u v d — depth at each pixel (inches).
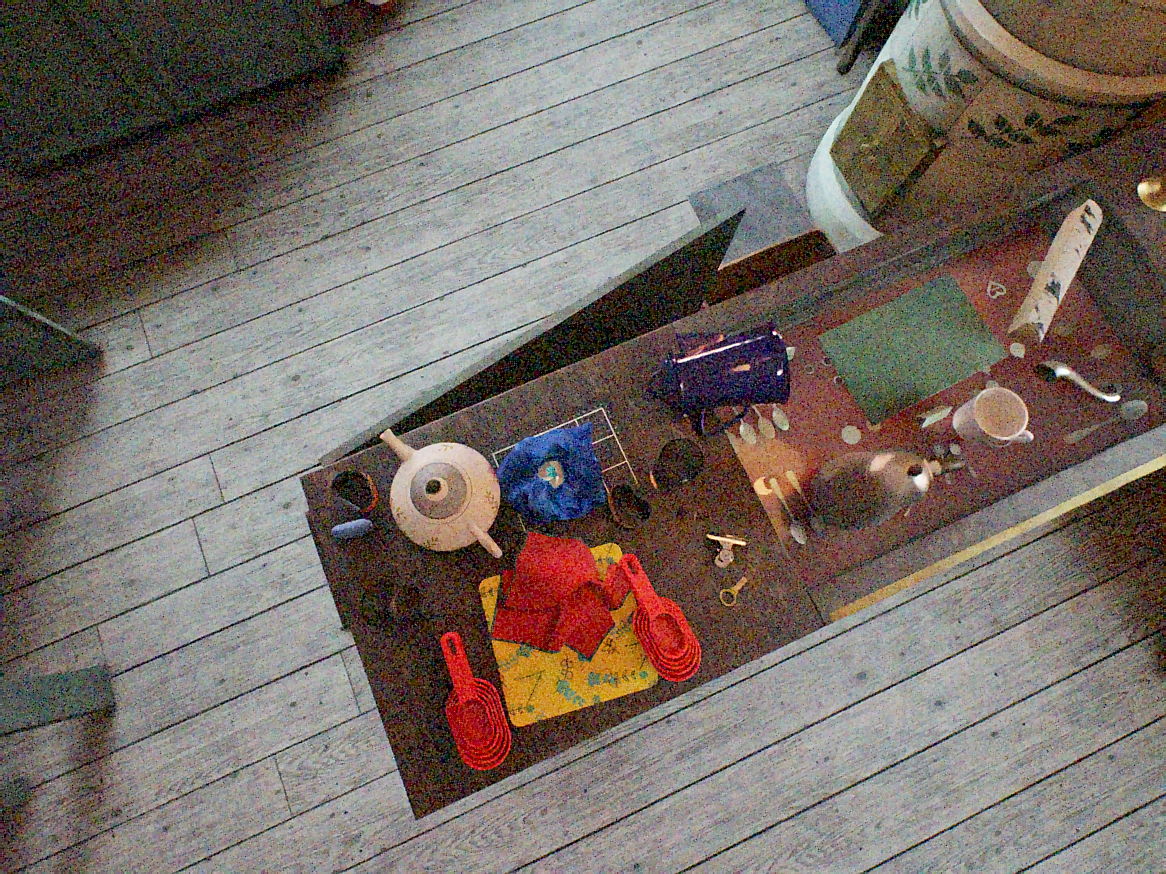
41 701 61.15
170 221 84.30
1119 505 75.40
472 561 38.97
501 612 38.01
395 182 85.69
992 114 56.97
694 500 39.87
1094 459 40.51
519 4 92.73
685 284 57.27
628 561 37.56
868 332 42.26
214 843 66.89
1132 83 50.36
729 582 38.68
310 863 66.47
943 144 61.47
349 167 86.26
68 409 78.13
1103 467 40.39
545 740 36.58
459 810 67.66
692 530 39.43
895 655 71.38
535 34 91.45
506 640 37.55
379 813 67.59
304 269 82.64
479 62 90.30
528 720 36.66
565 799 67.90
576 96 88.99
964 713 69.98
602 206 84.85
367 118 88.08
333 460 44.49
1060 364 41.12
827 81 89.60
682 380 37.72
